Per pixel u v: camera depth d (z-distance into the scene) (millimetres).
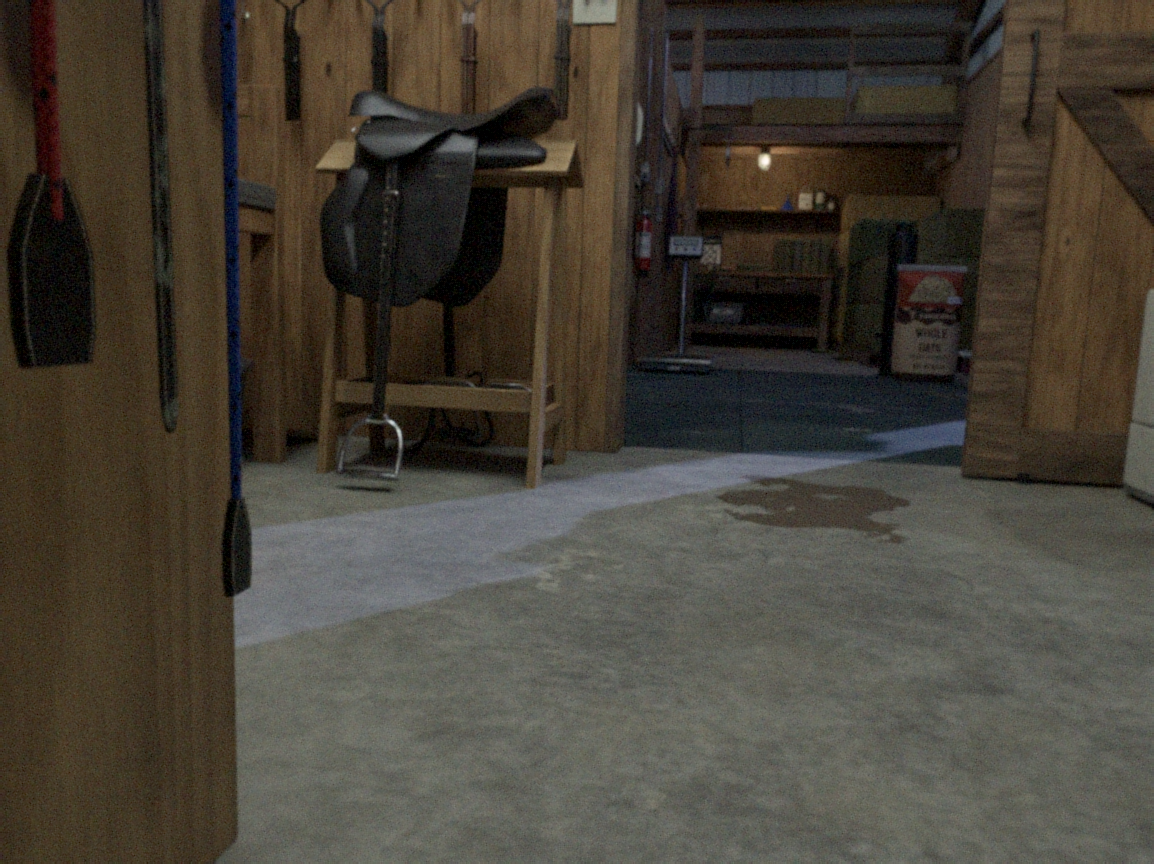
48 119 414
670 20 9323
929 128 8162
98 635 524
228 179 567
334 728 874
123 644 546
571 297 2489
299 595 1253
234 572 597
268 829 706
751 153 9397
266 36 2549
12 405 451
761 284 9033
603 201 2440
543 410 2049
